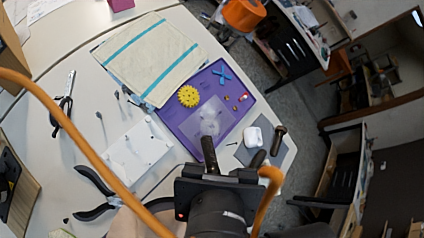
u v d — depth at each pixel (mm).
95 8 304
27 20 179
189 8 1484
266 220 1315
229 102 424
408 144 903
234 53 1594
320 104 2295
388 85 1751
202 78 403
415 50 1122
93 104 275
